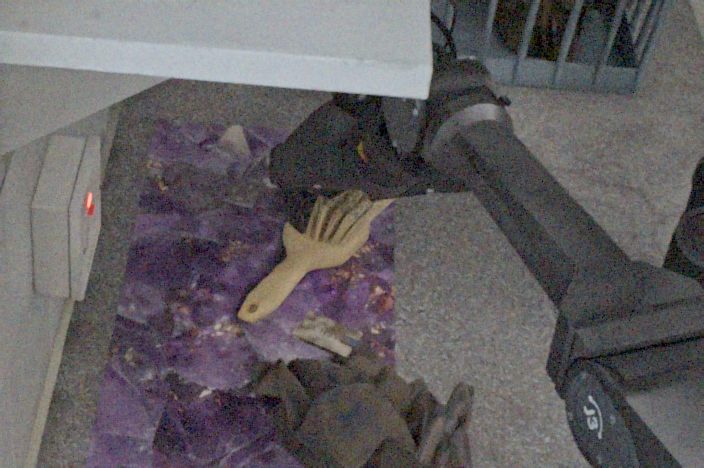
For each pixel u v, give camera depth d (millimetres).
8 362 972
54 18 668
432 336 1203
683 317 742
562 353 753
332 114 1185
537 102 1464
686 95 1475
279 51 648
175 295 1238
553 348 762
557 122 1438
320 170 1081
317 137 1178
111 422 1125
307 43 653
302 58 646
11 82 797
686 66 1516
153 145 1401
